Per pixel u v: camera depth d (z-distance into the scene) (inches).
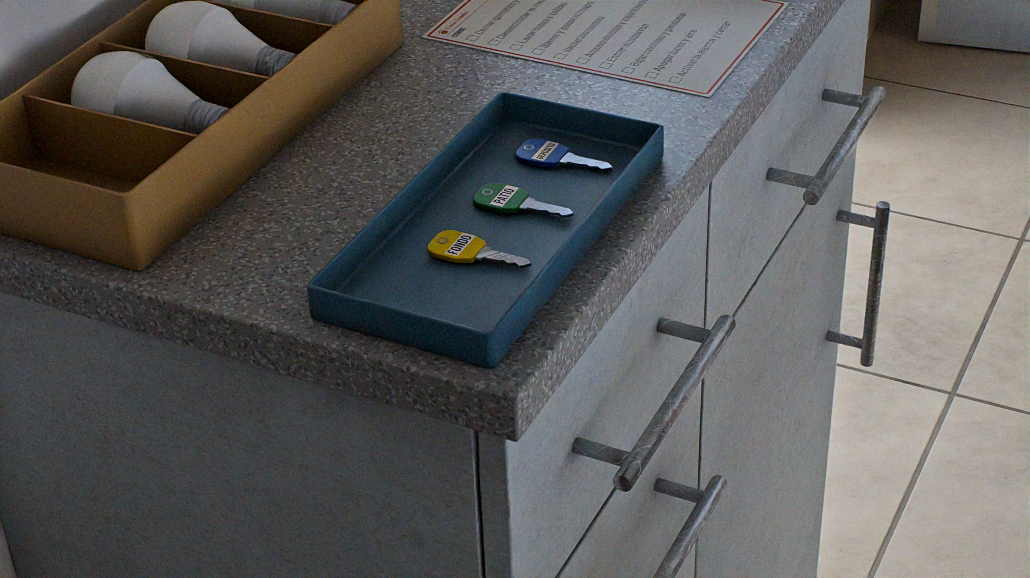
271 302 36.57
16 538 45.63
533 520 38.01
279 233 38.75
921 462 85.32
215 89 41.87
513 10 47.54
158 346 38.68
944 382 90.34
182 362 38.61
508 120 42.32
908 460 85.40
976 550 80.11
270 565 41.24
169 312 36.95
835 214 58.00
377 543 38.98
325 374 35.79
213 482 40.48
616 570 44.58
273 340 35.94
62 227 37.95
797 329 56.85
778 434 57.89
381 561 39.27
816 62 51.07
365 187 40.24
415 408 35.12
